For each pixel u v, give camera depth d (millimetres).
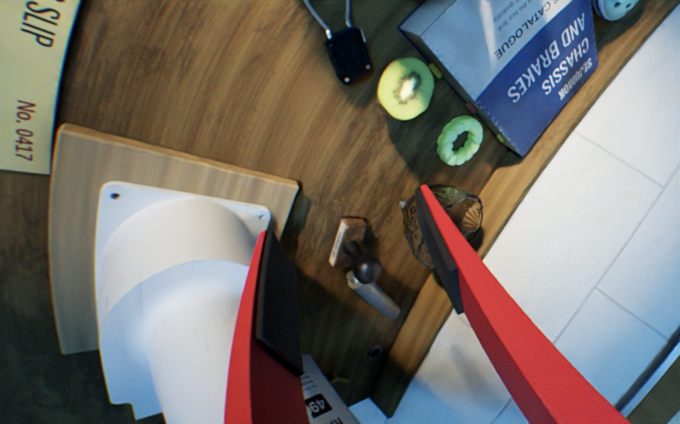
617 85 496
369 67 173
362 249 302
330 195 221
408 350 481
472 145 363
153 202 55
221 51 67
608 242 477
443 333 504
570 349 472
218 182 100
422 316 481
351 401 427
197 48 53
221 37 63
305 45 121
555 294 482
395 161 279
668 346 452
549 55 333
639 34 467
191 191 81
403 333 484
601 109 496
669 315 456
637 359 457
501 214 473
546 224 493
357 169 237
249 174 124
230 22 63
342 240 246
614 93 495
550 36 307
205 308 70
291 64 120
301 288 231
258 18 78
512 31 254
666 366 433
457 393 493
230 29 65
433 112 286
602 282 474
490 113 317
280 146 147
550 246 489
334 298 290
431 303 480
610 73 468
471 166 415
